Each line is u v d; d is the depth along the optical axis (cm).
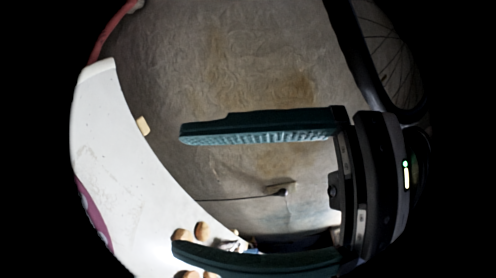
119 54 21.0
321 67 24.9
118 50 20.0
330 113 6.3
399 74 19.4
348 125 6.6
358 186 5.1
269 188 47.4
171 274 13.3
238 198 49.8
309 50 23.2
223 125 7.0
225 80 28.2
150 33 20.0
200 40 22.9
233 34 22.4
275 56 24.7
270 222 69.1
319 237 105.9
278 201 53.9
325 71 25.3
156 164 25.6
